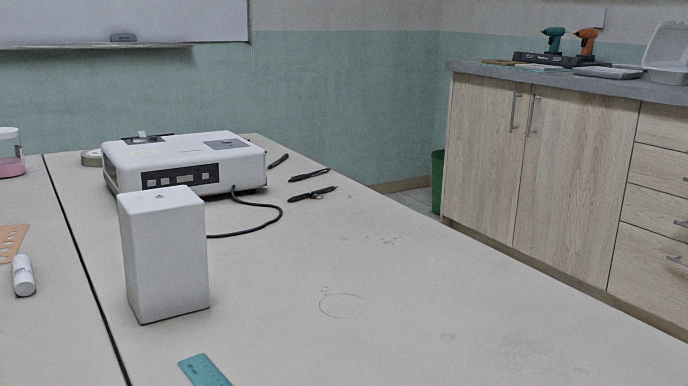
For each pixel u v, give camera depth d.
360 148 3.341
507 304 0.762
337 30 3.042
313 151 3.173
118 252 0.892
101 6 2.396
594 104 1.973
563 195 2.139
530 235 2.307
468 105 2.504
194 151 1.123
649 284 1.894
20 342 0.652
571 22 2.639
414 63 3.380
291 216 1.062
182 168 1.073
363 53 3.170
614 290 2.011
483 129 2.447
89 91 2.475
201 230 0.696
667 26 1.885
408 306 0.751
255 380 0.596
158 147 1.148
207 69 2.725
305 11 2.913
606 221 1.999
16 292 0.744
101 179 1.255
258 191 1.200
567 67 2.301
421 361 0.635
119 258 0.871
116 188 1.079
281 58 2.914
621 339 0.687
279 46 2.890
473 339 0.679
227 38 2.721
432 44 3.412
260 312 0.728
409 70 3.374
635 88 1.796
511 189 2.359
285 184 1.252
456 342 0.672
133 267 0.669
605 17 2.491
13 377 0.591
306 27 2.941
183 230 0.684
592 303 0.771
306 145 3.138
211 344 0.657
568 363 0.637
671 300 1.837
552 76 2.057
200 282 0.715
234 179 1.138
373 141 3.378
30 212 1.050
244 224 1.018
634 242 1.919
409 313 0.734
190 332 0.680
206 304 0.729
